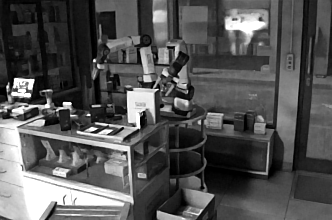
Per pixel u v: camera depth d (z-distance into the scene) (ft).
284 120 11.771
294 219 9.249
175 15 12.731
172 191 9.741
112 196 7.166
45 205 8.120
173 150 8.756
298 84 11.269
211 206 7.752
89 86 15.073
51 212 5.442
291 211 9.647
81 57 14.872
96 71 8.912
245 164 11.714
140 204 7.252
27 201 8.397
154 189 7.826
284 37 11.092
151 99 7.678
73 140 7.256
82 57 14.849
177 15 12.792
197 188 9.864
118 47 8.769
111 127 7.570
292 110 11.567
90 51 14.670
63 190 7.695
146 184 7.570
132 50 12.823
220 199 10.489
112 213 5.472
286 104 11.607
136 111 7.879
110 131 7.311
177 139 8.756
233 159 11.863
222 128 12.273
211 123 12.261
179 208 8.257
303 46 11.051
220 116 12.069
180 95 8.724
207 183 11.530
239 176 11.940
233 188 11.129
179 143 9.125
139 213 7.245
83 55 14.799
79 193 7.490
